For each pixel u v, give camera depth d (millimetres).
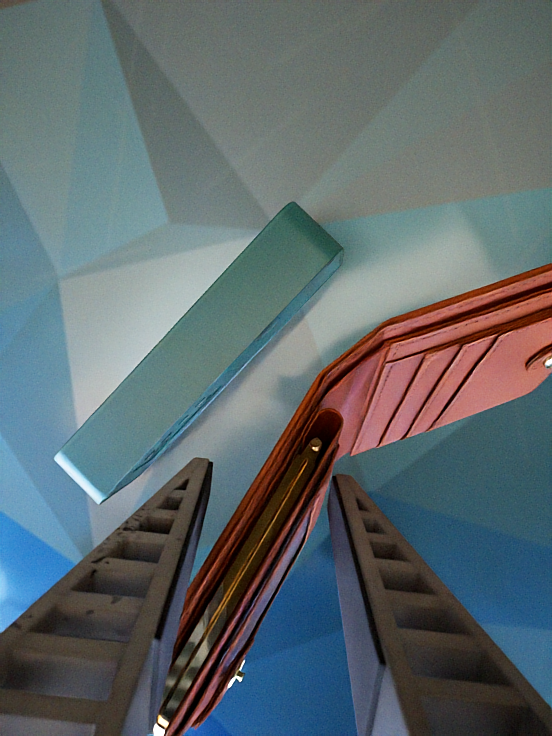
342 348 302
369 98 292
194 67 302
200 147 305
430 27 287
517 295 159
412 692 75
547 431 291
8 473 330
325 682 314
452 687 77
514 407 293
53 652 75
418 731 69
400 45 289
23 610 334
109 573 96
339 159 296
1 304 324
